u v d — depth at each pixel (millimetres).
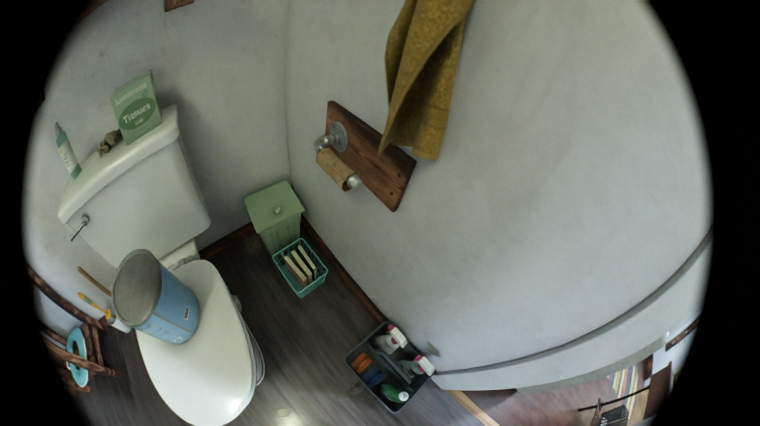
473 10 186
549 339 285
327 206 804
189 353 335
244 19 396
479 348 468
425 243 479
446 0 142
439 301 525
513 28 164
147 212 370
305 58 511
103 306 402
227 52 438
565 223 219
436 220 425
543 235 255
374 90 395
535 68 172
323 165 457
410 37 188
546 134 201
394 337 640
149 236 407
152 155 313
